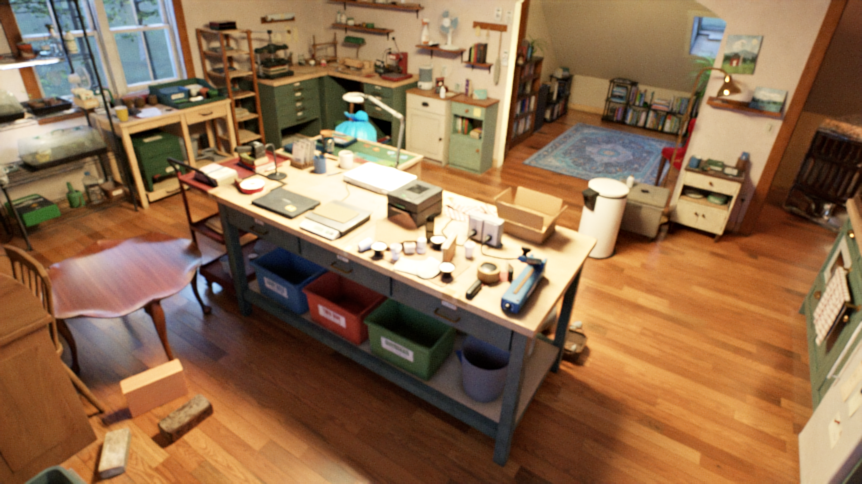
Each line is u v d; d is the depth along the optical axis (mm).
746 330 3214
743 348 3057
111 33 4210
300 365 2771
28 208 3685
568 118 7489
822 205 4537
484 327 1968
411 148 5626
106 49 4176
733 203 4022
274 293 2909
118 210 4283
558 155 5994
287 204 2545
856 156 4233
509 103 5826
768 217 4737
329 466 2231
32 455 2052
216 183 2935
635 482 2226
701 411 2603
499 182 5196
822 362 2624
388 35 5651
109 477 2133
